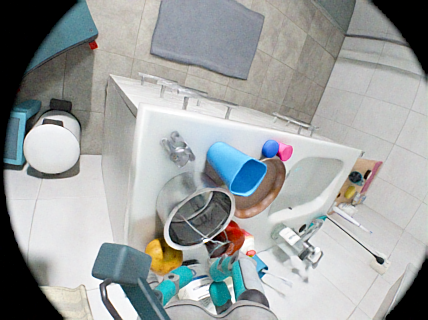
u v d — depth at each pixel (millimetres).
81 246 512
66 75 776
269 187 524
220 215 389
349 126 1691
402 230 1299
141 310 89
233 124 361
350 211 1138
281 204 789
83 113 891
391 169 1419
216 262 229
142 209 337
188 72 1087
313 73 1668
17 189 591
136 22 830
